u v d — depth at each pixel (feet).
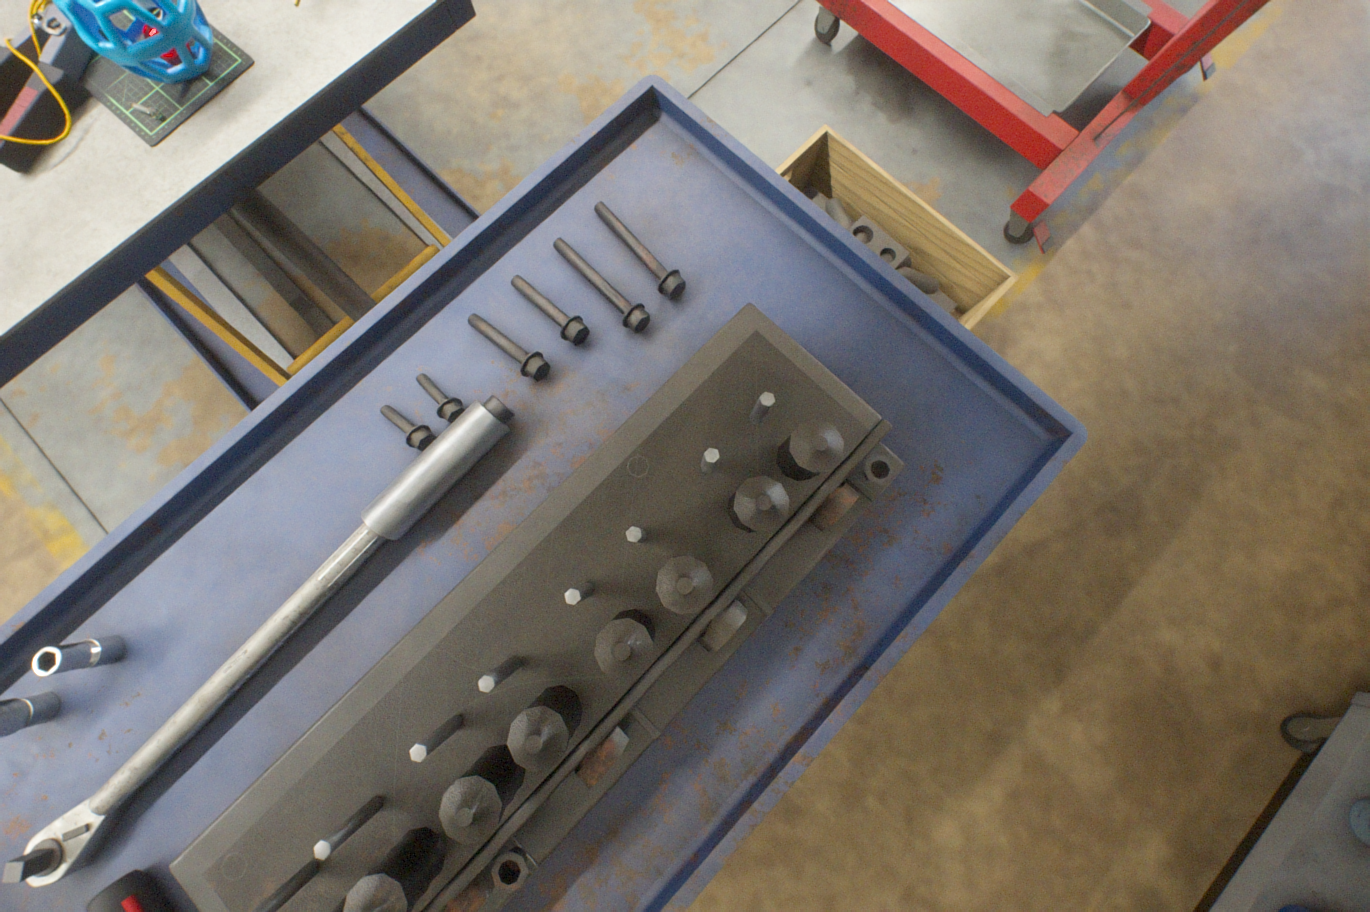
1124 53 4.616
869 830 3.453
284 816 0.902
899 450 1.271
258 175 2.042
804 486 1.006
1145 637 3.675
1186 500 3.857
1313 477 3.884
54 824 1.077
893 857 3.422
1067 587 3.743
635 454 1.020
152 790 1.136
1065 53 4.116
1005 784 3.501
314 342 4.140
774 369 1.052
